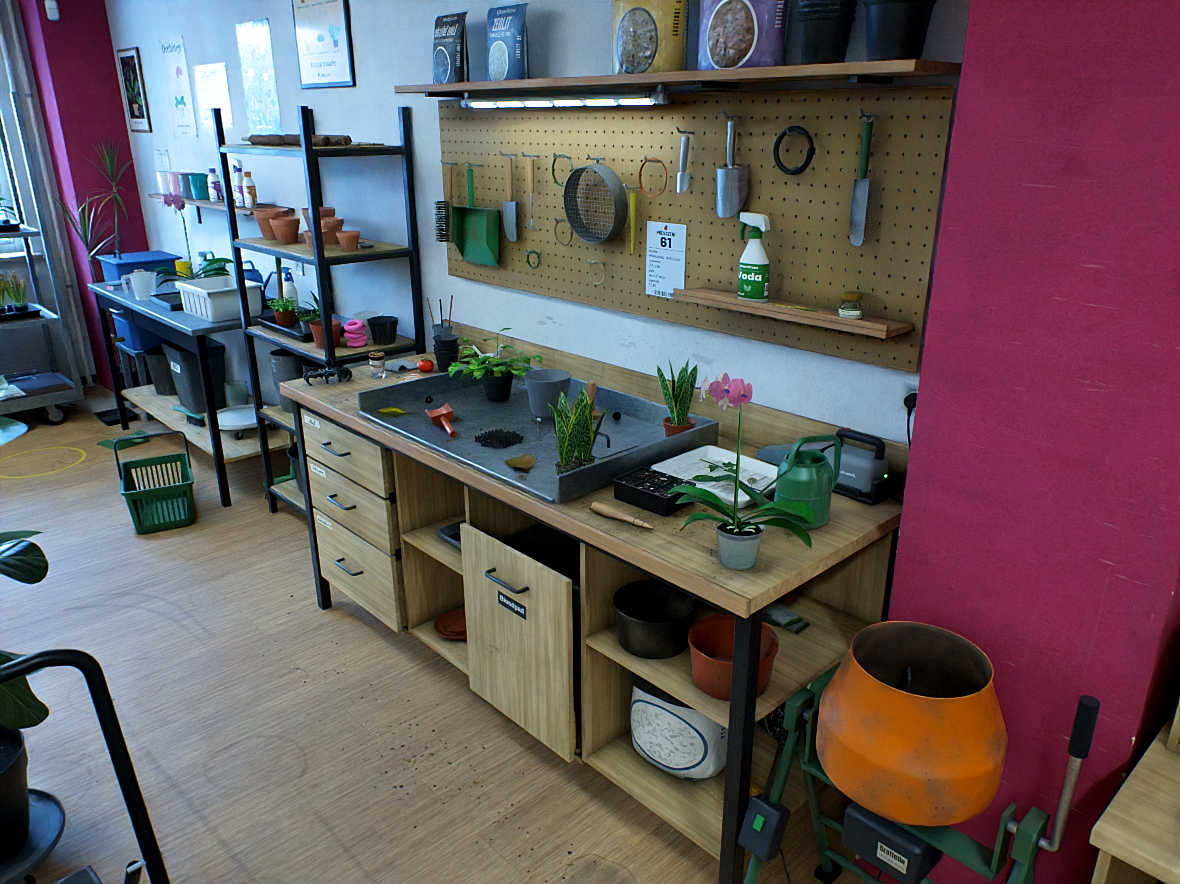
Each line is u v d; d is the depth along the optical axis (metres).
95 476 4.600
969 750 1.477
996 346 1.607
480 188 3.053
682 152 2.315
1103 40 1.369
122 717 2.745
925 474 1.774
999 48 1.481
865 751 1.519
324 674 2.955
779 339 2.287
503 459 2.336
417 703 2.807
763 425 2.392
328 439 2.930
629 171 2.527
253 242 3.615
